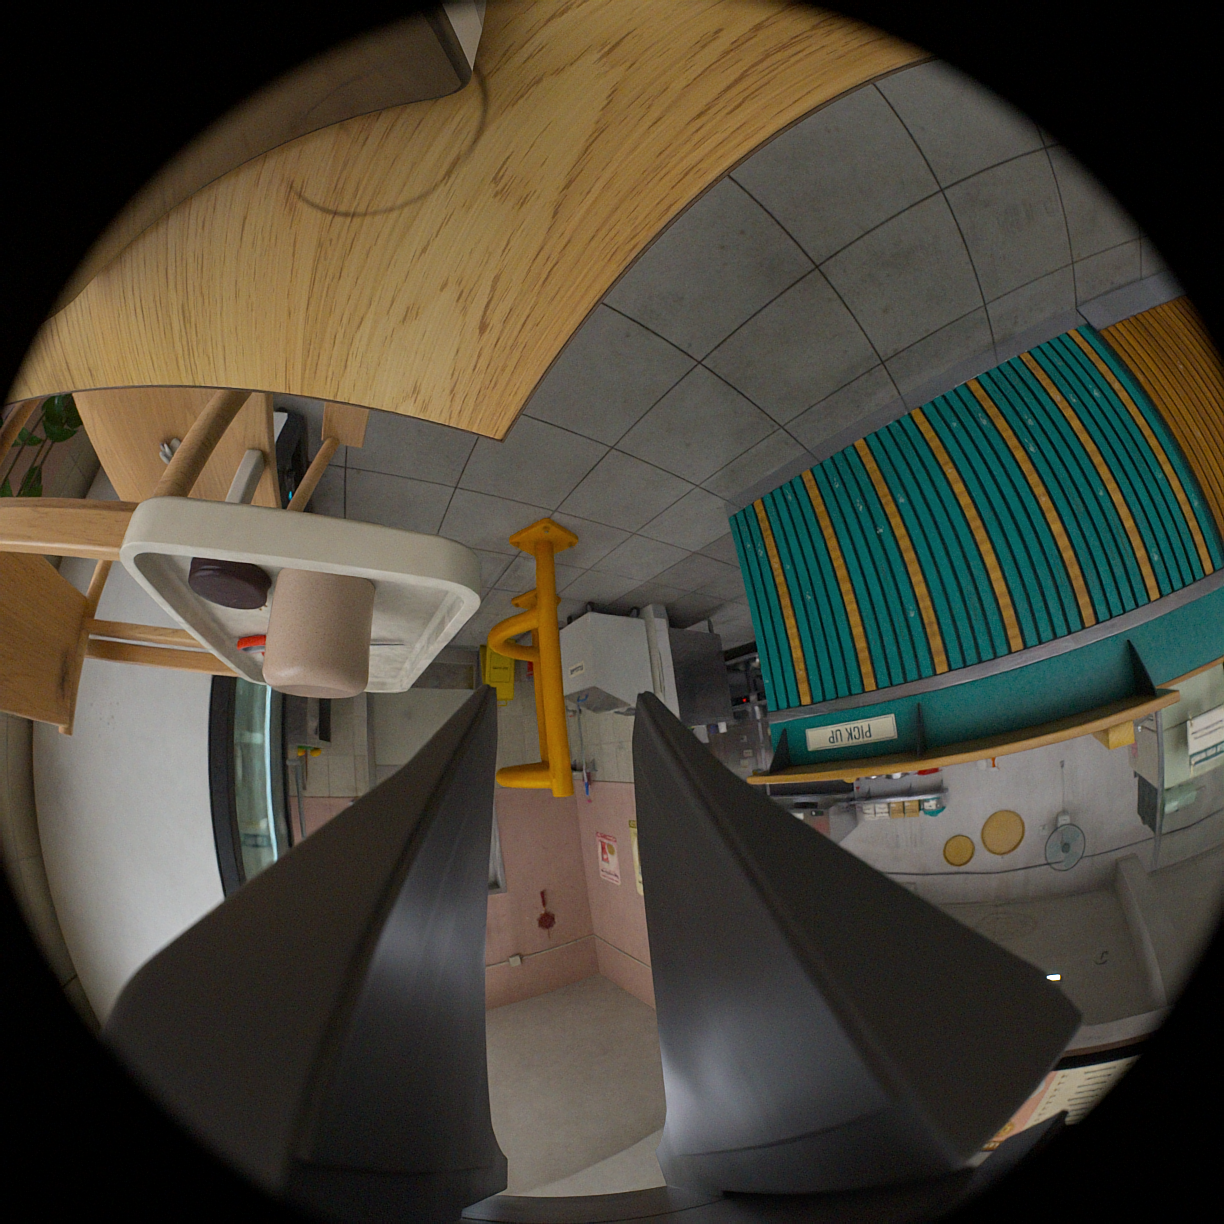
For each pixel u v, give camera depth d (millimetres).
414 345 119
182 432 198
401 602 278
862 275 498
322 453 501
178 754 368
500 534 1522
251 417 240
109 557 83
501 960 2309
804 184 315
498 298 108
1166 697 201
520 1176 499
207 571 144
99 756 222
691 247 497
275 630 176
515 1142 744
